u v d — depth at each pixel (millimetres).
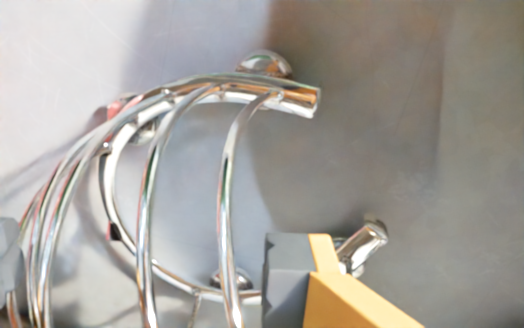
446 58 140
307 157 167
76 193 199
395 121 153
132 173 187
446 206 166
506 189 157
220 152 174
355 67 147
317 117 158
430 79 144
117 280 223
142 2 151
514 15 129
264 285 95
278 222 185
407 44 140
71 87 173
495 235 167
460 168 157
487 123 147
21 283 241
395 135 156
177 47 156
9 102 182
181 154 178
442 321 194
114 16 155
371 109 153
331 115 157
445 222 169
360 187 169
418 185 164
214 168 178
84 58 165
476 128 149
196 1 147
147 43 157
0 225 89
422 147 156
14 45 168
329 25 142
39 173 198
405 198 167
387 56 143
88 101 174
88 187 196
